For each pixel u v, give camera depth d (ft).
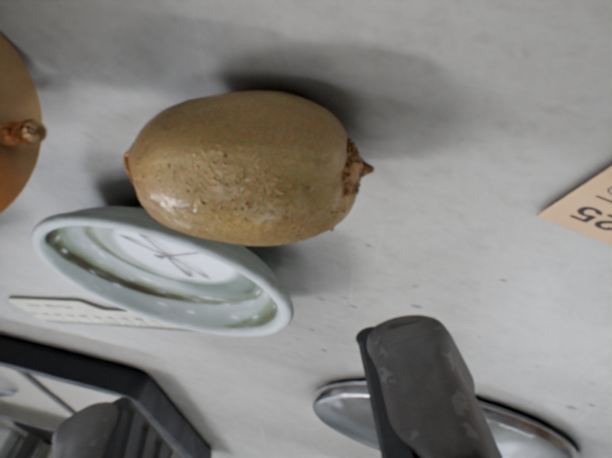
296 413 1.702
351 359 1.301
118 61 0.745
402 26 0.603
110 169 0.943
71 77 0.791
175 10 0.659
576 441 1.356
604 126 0.639
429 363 0.391
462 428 0.349
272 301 1.034
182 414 2.025
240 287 1.072
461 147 0.717
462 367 0.414
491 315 1.008
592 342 0.997
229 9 0.640
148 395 1.758
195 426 2.112
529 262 0.864
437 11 0.580
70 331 1.624
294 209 0.657
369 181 0.810
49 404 2.321
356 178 0.688
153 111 0.805
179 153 0.649
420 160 0.752
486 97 0.648
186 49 0.701
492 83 0.631
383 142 0.743
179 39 0.691
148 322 1.402
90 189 1.007
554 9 0.548
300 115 0.650
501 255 0.868
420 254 0.917
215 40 0.679
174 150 0.651
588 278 0.860
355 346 1.242
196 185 0.651
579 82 0.603
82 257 1.090
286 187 0.643
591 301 0.903
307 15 0.621
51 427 2.411
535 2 0.547
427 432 0.349
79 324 1.561
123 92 0.789
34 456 20.646
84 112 0.844
